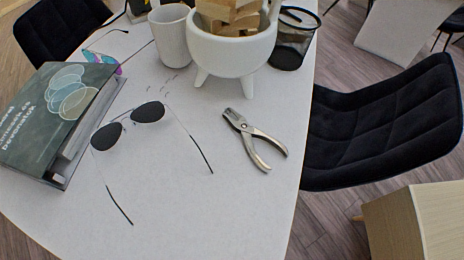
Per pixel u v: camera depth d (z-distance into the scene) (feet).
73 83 1.100
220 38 0.814
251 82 1.107
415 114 1.191
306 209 3.337
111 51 1.445
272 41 0.888
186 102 1.192
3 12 8.711
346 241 3.085
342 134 2.092
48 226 0.885
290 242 3.118
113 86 1.215
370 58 5.117
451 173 3.524
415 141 1.031
